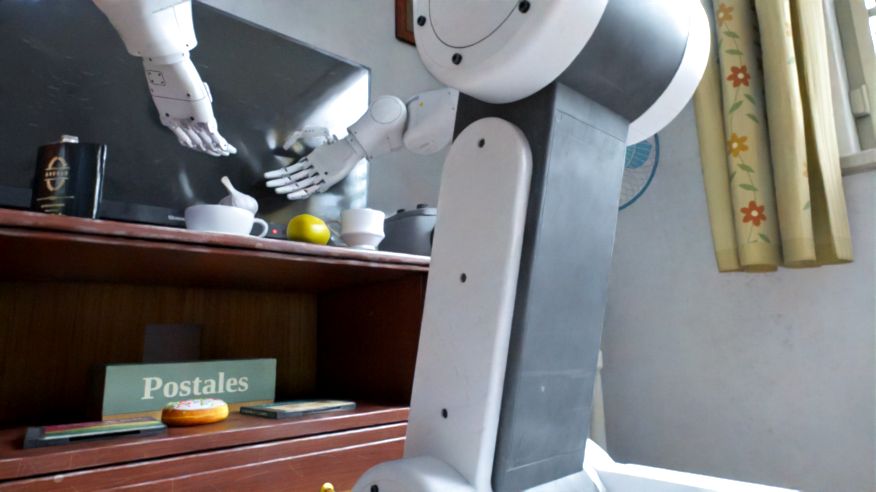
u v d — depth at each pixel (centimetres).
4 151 73.4
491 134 37.2
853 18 128.0
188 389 83.2
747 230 114.3
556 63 33.6
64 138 68.2
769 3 117.1
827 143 113.5
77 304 90.9
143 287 98.0
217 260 73.2
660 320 151.4
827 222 117.8
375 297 102.9
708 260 142.8
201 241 65.6
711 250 142.5
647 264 156.2
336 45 143.0
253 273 87.0
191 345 107.0
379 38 153.7
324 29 141.2
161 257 69.6
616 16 33.5
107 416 75.6
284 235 99.2
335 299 115.0
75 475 56.0
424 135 97.3
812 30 117.6
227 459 66.3
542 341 36.6
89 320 91.6
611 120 40.2
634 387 155.3
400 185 150.2
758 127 118.8
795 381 124.5
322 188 97.7
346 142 99.8
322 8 141.9
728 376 135.9
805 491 120.7
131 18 58.8
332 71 112.4
